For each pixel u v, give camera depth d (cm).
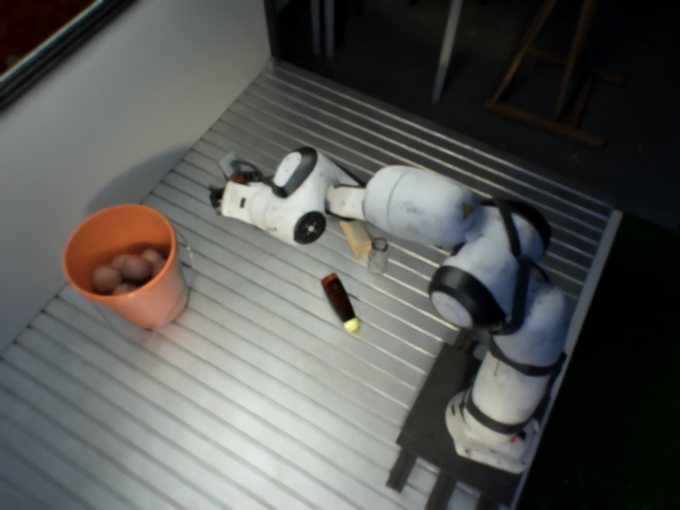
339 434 130.8
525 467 122.3
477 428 93.1
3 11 222.8
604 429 203.6
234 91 182.8
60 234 139.6
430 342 142.8
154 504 122.6
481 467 123.0
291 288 150.2
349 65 301.3
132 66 136.0
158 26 137.8
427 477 126.1
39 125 119.0
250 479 125.5
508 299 73.0
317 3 275.5
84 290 122.4
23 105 113.2
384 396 136.7
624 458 198.5
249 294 149.1
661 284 234.5
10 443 128.8
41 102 116.8
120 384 137.4
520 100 289.4
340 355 140.7
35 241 133.0
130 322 140.6
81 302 147.3
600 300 230.4
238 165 105.3
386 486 124.1
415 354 141.1
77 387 135.7
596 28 319.6
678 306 229.4
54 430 130.4
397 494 124.2
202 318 145.4
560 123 275.4
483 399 92.2
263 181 105.6
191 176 169.2
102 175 143.8
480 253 72.6
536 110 285.9
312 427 132.7
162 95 151.0
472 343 142.8
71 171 133.4
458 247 75.7
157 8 134.8
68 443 129.0
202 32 154.3
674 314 227.5
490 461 122.8
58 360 139.1
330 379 137.5
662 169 266.9
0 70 234.0
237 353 140.6
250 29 175.0
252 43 179.6
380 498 123.8
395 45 310.0
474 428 93.8
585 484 193.9
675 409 207.6
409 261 154.9
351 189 101.5
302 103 186.0
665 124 282.0
